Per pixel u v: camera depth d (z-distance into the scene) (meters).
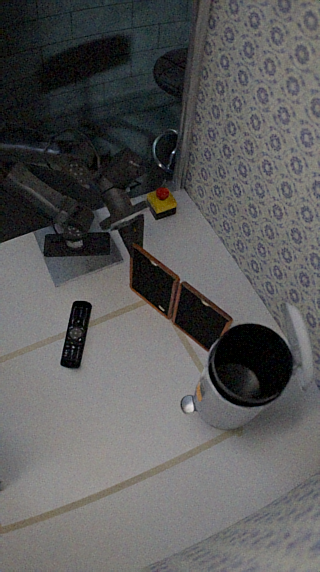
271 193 0.944
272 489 0.881
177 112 2.999
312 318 0.960
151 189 2.552
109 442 0.933
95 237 1.221
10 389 0.987
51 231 1.238
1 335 1.064
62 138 2.781
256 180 0.981
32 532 0.801
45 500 0.846
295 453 0.930
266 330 0.823
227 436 0.952
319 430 0.962
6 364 1.021
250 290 1.177
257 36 0.761
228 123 0.995
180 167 1.280
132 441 0.938
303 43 0.657
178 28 2.530
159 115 2.966
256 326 0.827
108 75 2.619
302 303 0.980
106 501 0.856
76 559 0.774
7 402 0.968
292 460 0.920
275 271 1.046
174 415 0.977
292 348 0.822
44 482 0.870
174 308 1.042
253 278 1.163
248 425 0.969
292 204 0.886
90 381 1.013
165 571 0.613
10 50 2.151
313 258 0.883
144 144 2.778
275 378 0.855
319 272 0.879
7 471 0.876
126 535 0.814
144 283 1.081
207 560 0.552
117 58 2.539
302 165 0.807
